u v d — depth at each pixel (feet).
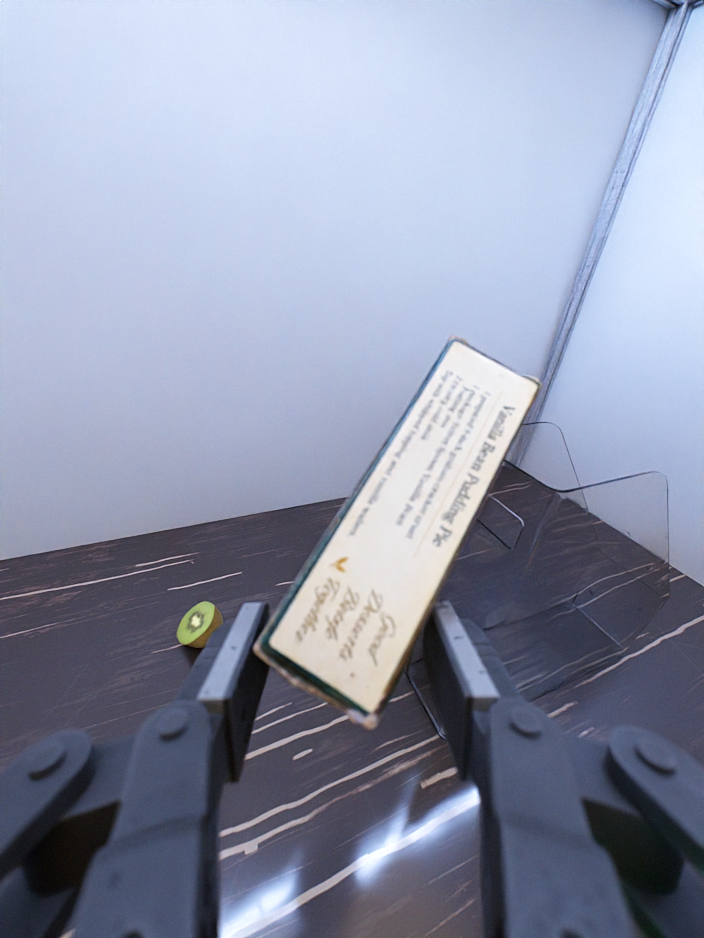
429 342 2.005
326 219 1.514
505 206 1.772
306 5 1.180
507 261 1.930
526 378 0.358
